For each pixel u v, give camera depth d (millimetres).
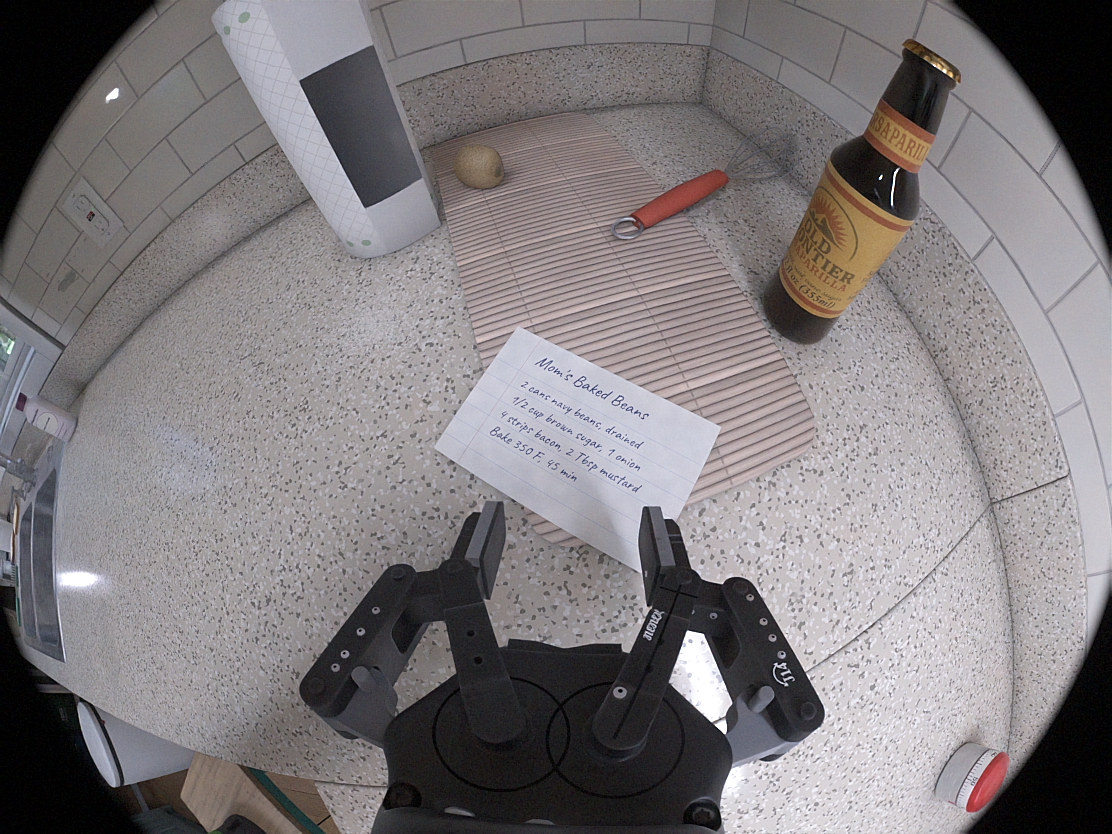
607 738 59
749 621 92
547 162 338
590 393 240
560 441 231
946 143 125
